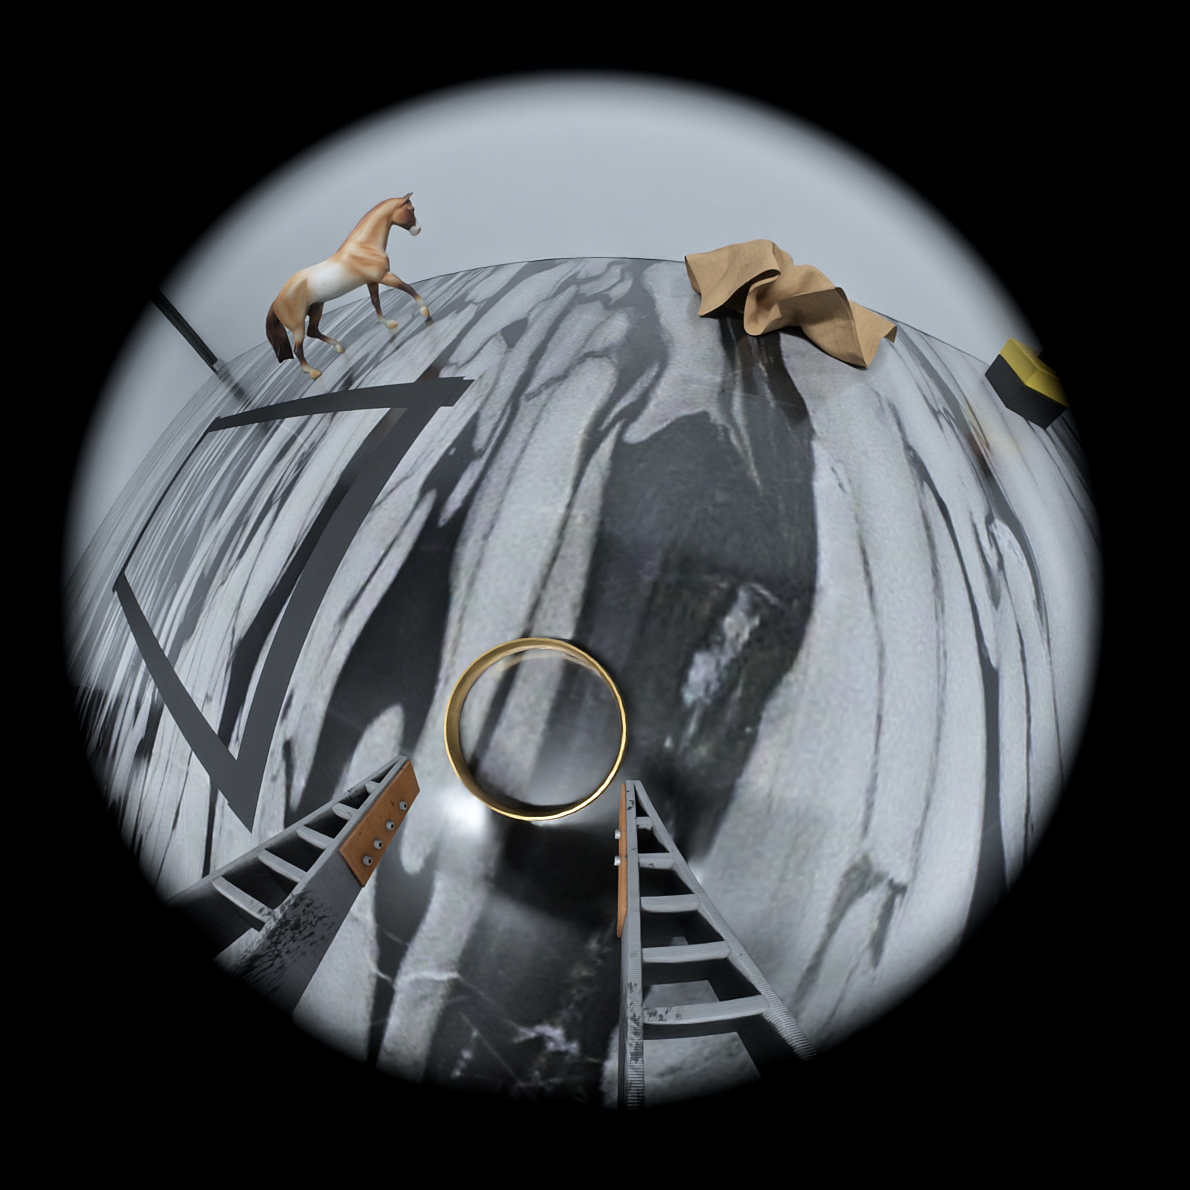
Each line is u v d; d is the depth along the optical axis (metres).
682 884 0.059
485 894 0.110
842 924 0.081
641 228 0.285
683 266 0.306
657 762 0.126
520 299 0.294
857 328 0.210
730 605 0.146
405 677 0.151
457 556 0.172
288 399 0.305
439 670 0.150
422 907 0.107
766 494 0.165
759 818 0.110
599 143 0.192
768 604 0.143
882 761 0.108
